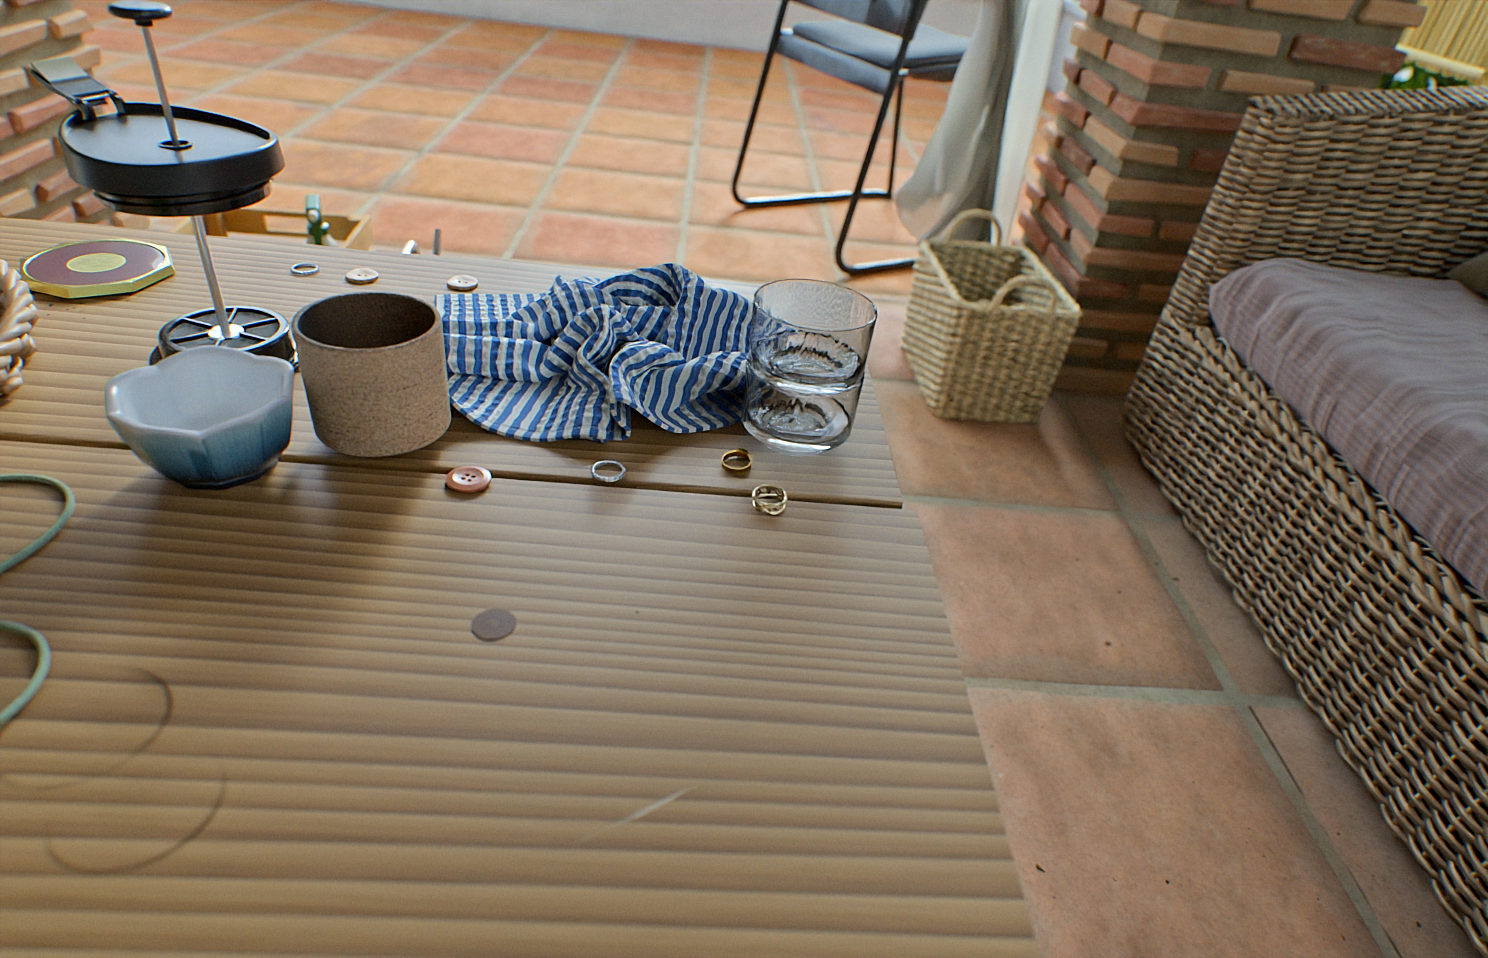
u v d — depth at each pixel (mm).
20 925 301
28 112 1690
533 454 558
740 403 632
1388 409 1085
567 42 4470
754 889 339
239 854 329
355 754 369
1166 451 1567
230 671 396
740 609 465
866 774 388
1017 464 1638
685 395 607
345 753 368
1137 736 1131
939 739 409
